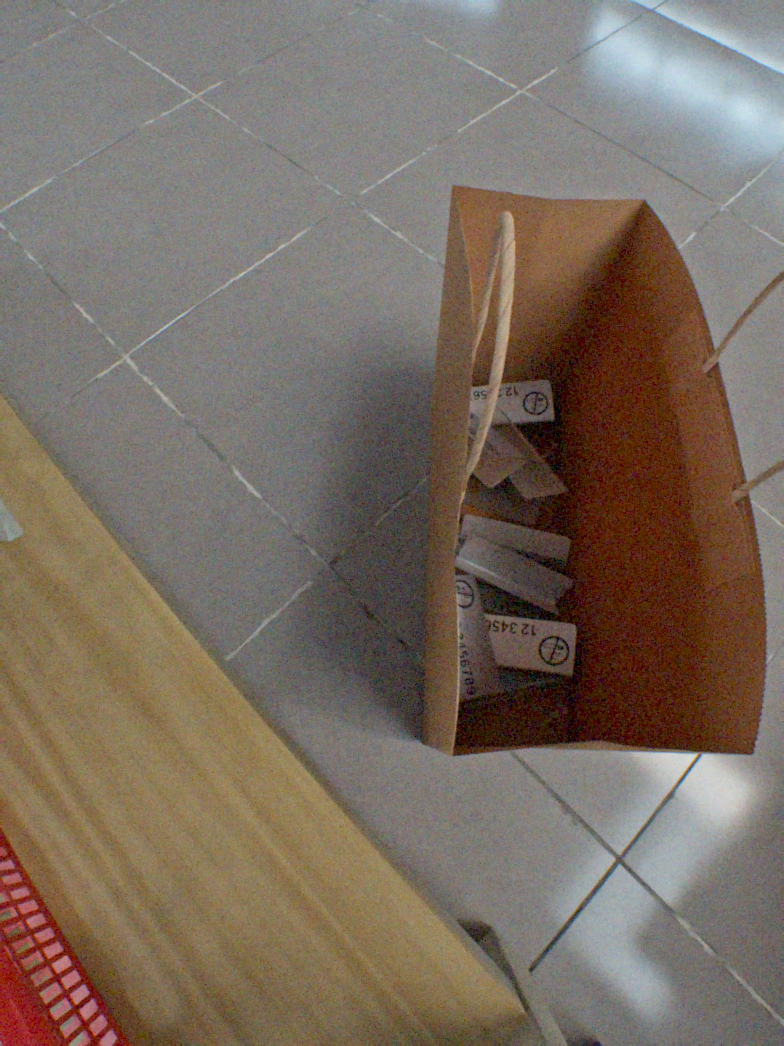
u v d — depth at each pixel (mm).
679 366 397
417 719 570
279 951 349
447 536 380
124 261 810
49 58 1024
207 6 1078
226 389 721
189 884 364
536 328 557
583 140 898
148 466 681
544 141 898
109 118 943
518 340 577
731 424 338
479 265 485
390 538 643
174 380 728
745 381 717
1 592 441
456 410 412
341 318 761
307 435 694
